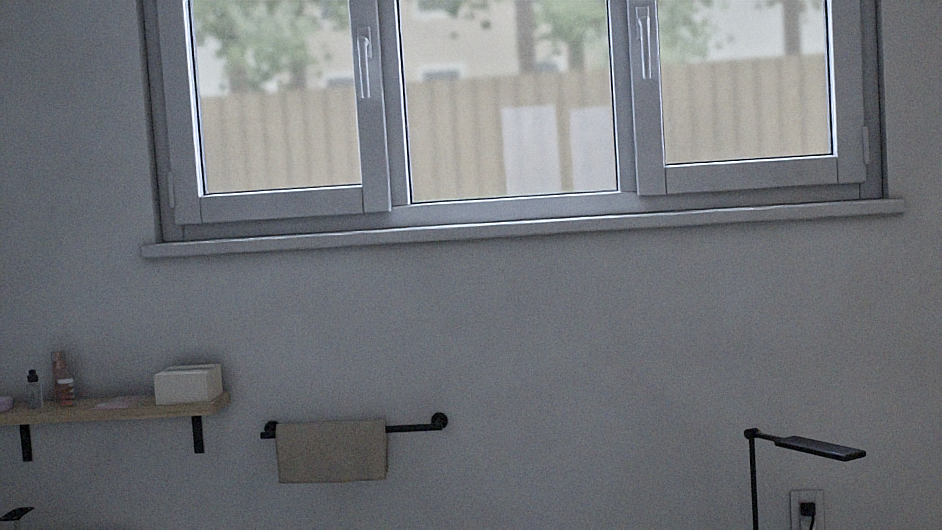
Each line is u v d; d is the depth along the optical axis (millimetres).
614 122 2770
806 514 2700
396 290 2762
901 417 2706
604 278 2727
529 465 2774
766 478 2738
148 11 2795
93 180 2791
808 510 2695
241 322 2794
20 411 2724
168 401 2692
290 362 2794
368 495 2807
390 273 2760
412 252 2752
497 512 2788
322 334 2783
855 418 2713
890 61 2644
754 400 2726
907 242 2673
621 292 2727
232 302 2792
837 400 2713
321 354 2787
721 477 2745
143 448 2835
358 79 2752
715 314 2716
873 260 2682
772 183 2706
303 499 2818
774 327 2709
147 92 2797
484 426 2774
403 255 2755
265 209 2791
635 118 2715
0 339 2838
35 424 2849
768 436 2584
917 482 2715
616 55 2728
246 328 2794
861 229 2678
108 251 2802
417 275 2756
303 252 2770
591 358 2744
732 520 2752
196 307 2799
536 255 2733
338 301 2774
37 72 2779
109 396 2831
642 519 2766
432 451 2787
